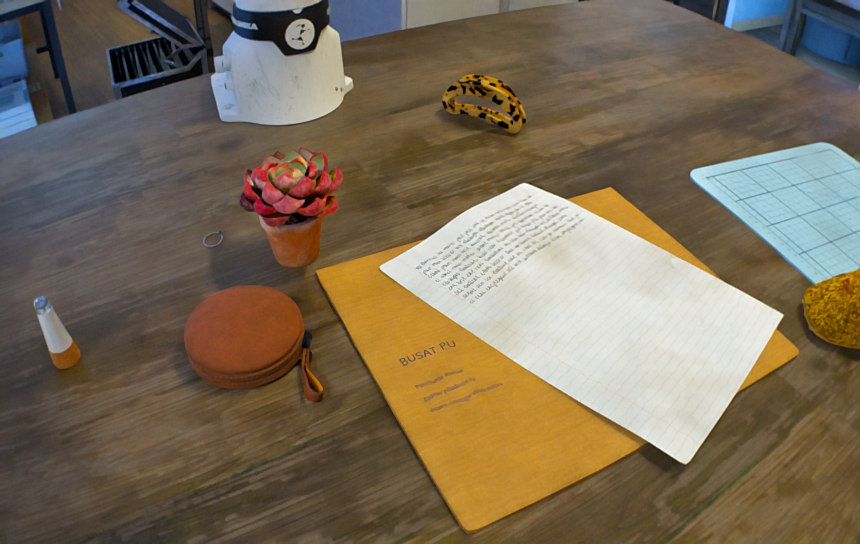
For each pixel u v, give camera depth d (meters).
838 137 0.816
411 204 0.637
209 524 0.365
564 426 0.428
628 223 0.615
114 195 0.644
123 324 0.496
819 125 0.842
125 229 0.597
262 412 0.436
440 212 0.627
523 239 0.582
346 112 0.793
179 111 0.799
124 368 0.460
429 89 0.852
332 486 0.393
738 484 0.392
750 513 0.374
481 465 0.404
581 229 0.605
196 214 0.618
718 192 0.671
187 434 0.417
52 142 0.741
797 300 0.539
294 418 0.433
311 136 0.743
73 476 0.382
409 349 0.482
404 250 0.573
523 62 0.942
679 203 0.655
